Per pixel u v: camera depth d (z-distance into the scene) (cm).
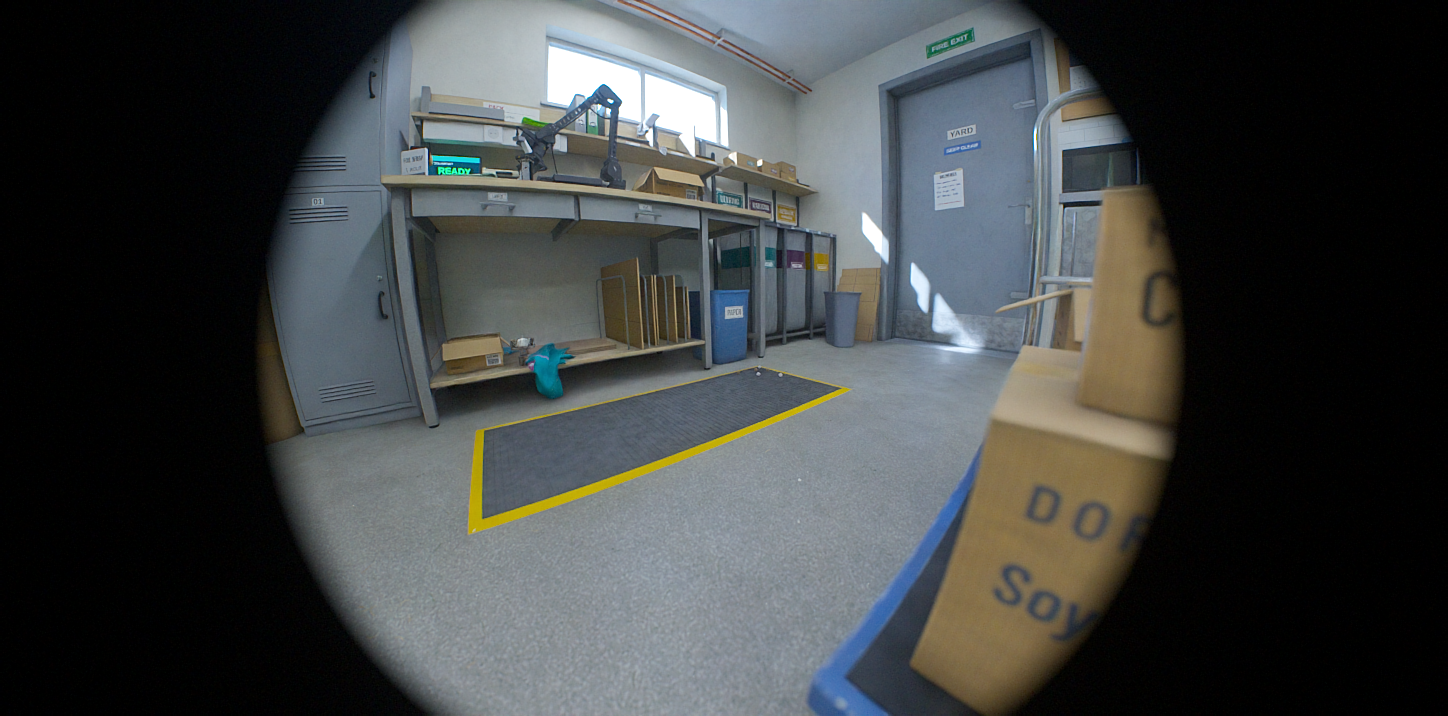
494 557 47.7
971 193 191.0
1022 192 166.0
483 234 149.1
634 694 29.0
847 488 67.5
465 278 147.3
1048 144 138.1
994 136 170.6
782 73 232.7
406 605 35.5
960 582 16.0
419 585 39.4
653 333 158.8
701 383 149.1
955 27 157.6
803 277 250.4
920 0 148.1
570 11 147.7
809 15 173.7
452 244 140.7
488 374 109.6
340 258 84.8
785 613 39.5
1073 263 106.1
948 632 16.5
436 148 126.8
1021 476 13.3
